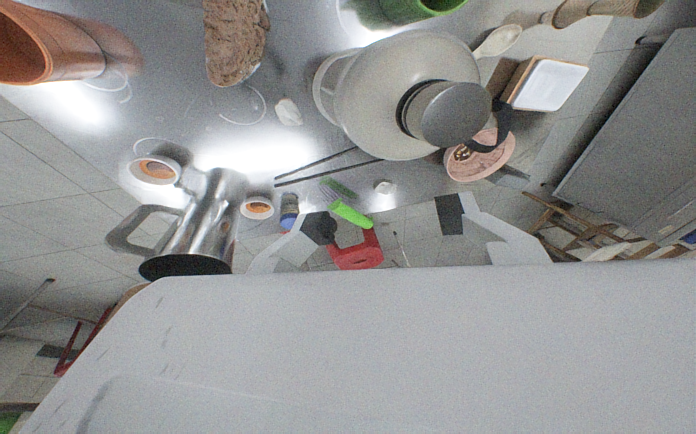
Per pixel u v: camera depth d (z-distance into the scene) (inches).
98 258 54.12
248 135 15.14
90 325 74.05
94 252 52.53
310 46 12.41
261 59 12.34
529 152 22.69
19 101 11.35
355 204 22.43
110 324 3.30
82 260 53.44
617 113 50.31
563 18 13.92
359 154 18.26
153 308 3.28
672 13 42.53
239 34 11.07
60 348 79.38
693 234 47.09
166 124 13.57
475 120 6.48
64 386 2.69
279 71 12.92
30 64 10.04
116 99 12.16
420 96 6.24
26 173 37.35
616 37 43.44
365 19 12.10
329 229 4.65
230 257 14.64
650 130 46.56
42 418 2.45
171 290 3.46
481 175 20.56
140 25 10.41
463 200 3.48
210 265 16.45
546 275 2.01
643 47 46.38
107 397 2.52
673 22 43.86
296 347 2.20
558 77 16.37
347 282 2.60
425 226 76.61
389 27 12.60
